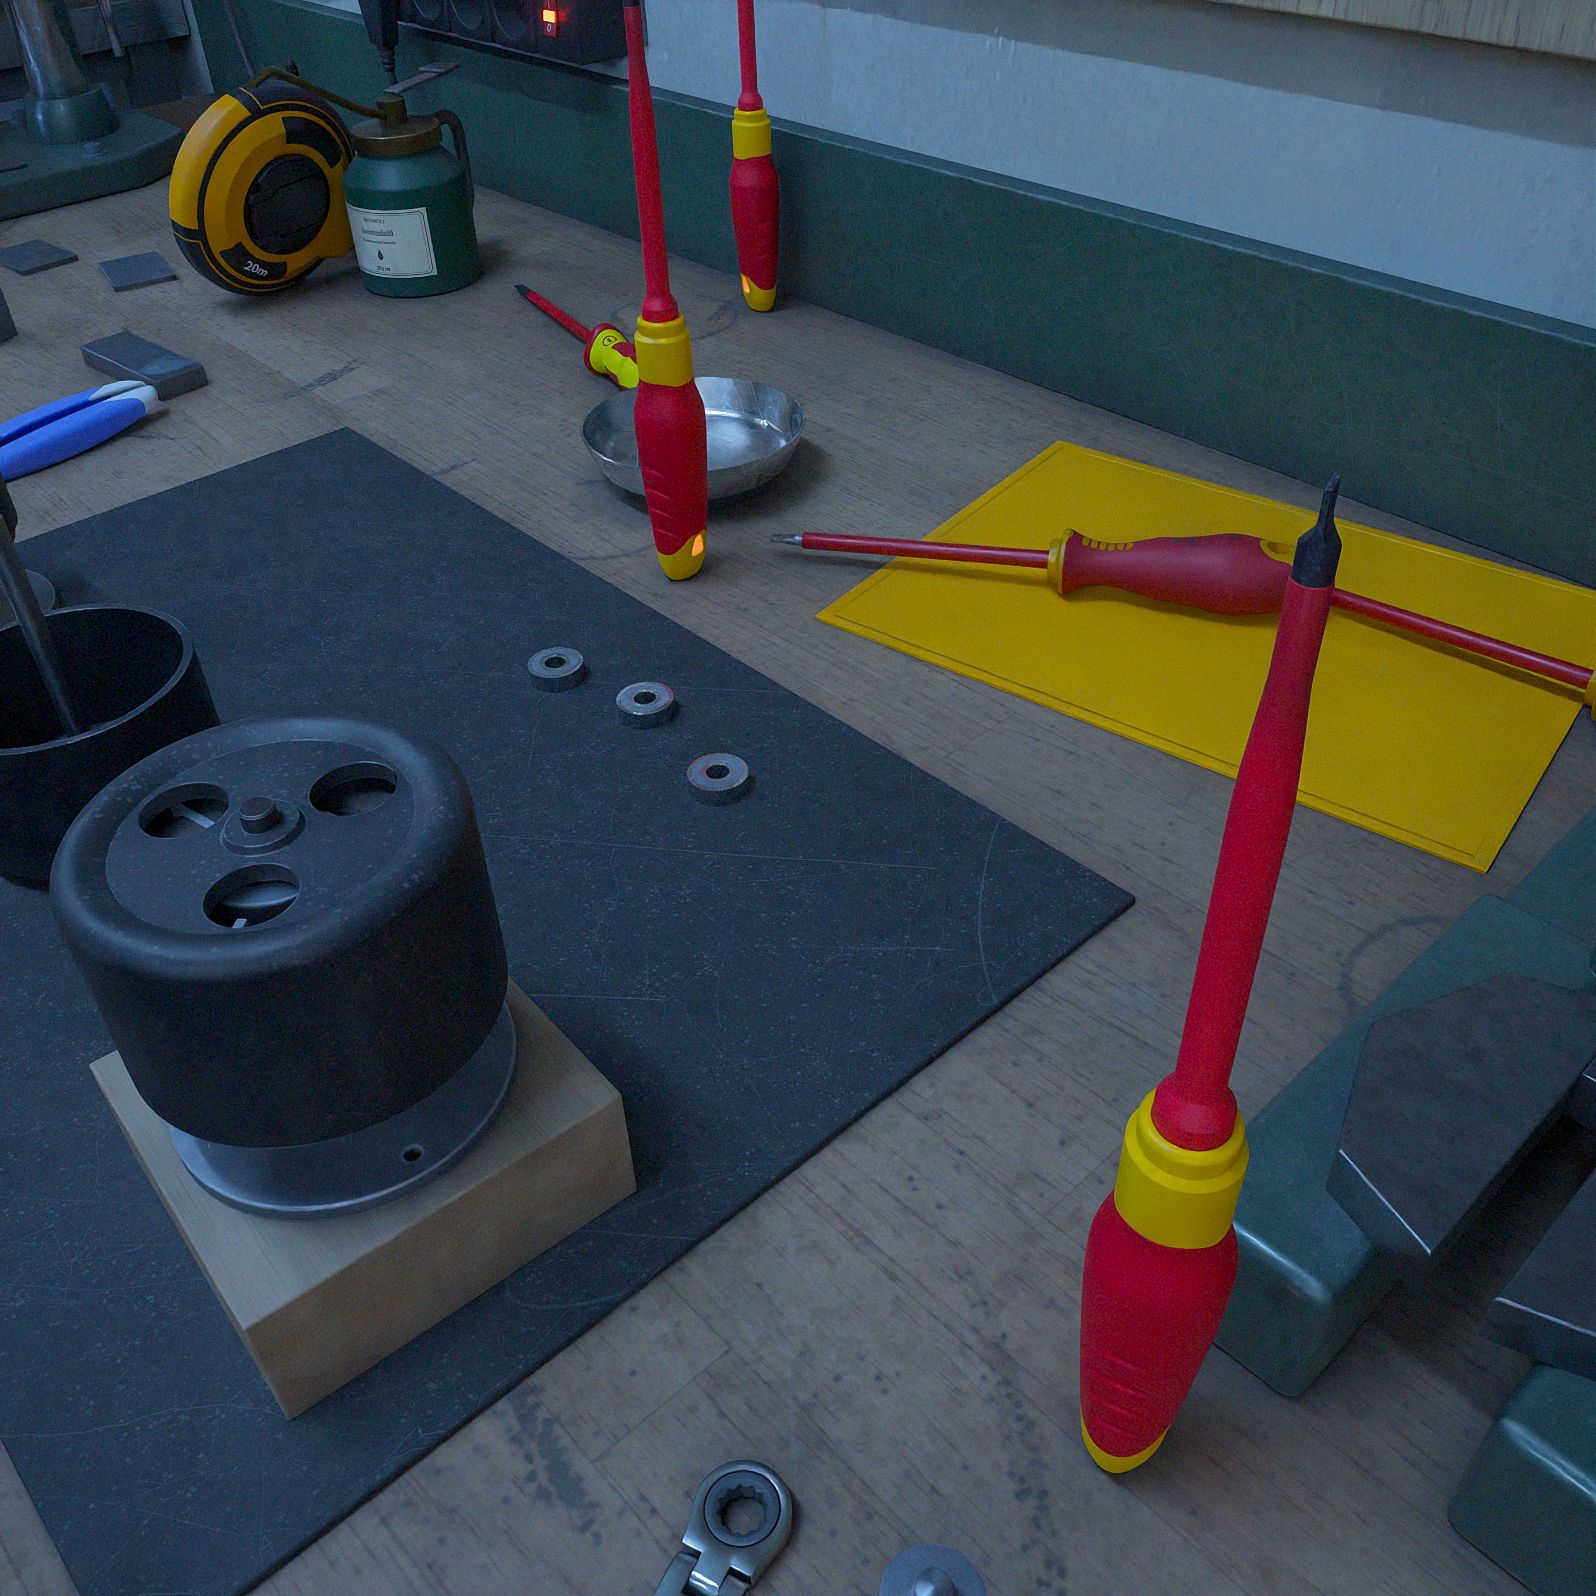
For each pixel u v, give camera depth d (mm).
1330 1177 327
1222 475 707
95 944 287
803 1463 330
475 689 574
